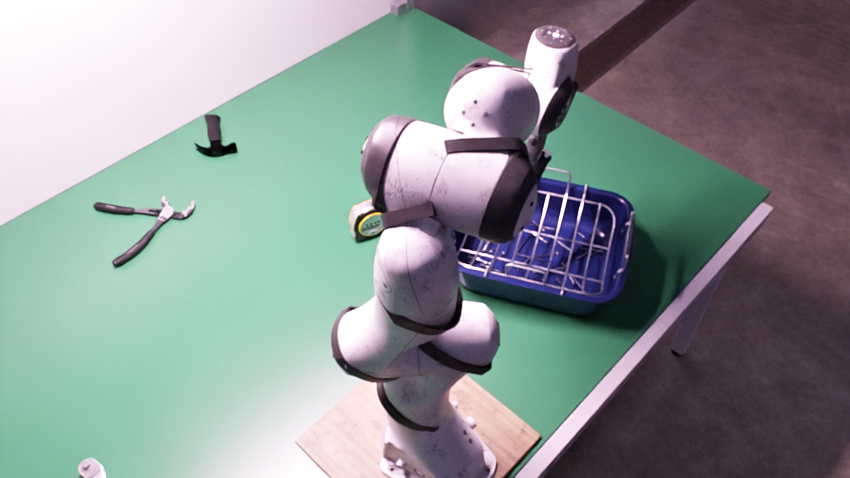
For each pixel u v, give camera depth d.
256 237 1.693
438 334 0.959
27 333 1.513
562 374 1.445
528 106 0.895
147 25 1.727
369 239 1.688
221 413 1.389
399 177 0.829
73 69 1.648
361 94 2.057
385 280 0.862
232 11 1.887
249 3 1.914
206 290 1.588
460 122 0.857
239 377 1.442
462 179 0.806
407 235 0.838
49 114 1.662
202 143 1.916
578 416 1.387
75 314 1.546
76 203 1.768
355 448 1.332
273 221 1.727
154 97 1.849
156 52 1.784
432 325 0.931
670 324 1.529
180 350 1.485
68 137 1.729
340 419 1.371
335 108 2.014
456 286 0.904
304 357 1.473
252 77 2.058
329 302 1.566
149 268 1.630
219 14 1.862
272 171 1.843
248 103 2.030
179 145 1.911
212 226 1.716
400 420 1.178
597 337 1.504
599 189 1.647
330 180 1.821
